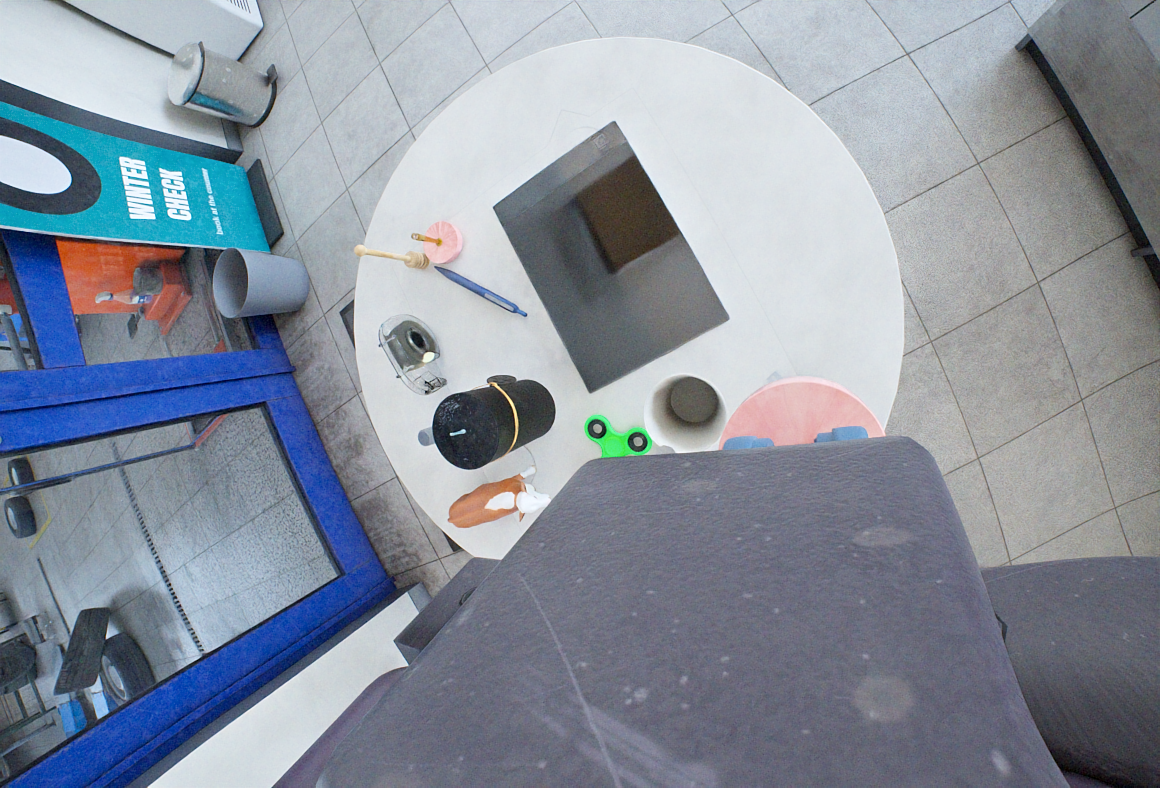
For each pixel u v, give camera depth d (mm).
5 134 891
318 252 1556
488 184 501
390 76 1379
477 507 471
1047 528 921
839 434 87
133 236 1106
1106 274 814
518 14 1214
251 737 844
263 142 1614
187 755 724
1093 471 868
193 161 1403
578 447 503
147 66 1322
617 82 442
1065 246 844
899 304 385
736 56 1048
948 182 929
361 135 1441
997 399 948
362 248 436
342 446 1621
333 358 1584
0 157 865
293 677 1023
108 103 1145
